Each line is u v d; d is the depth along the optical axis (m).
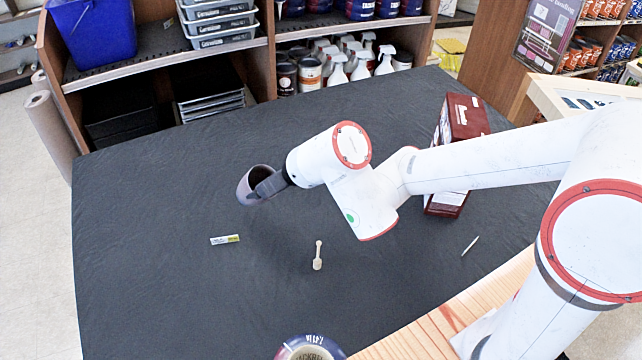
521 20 2.239
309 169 0.581
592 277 0.236
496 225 0.958
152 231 0.879
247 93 1.768
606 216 0.208
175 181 1.007
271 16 1.227
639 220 0.190
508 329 0.378
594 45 2.295
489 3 2.442
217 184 1.010
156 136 1.143
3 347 1.224
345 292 0.800
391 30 1.886
